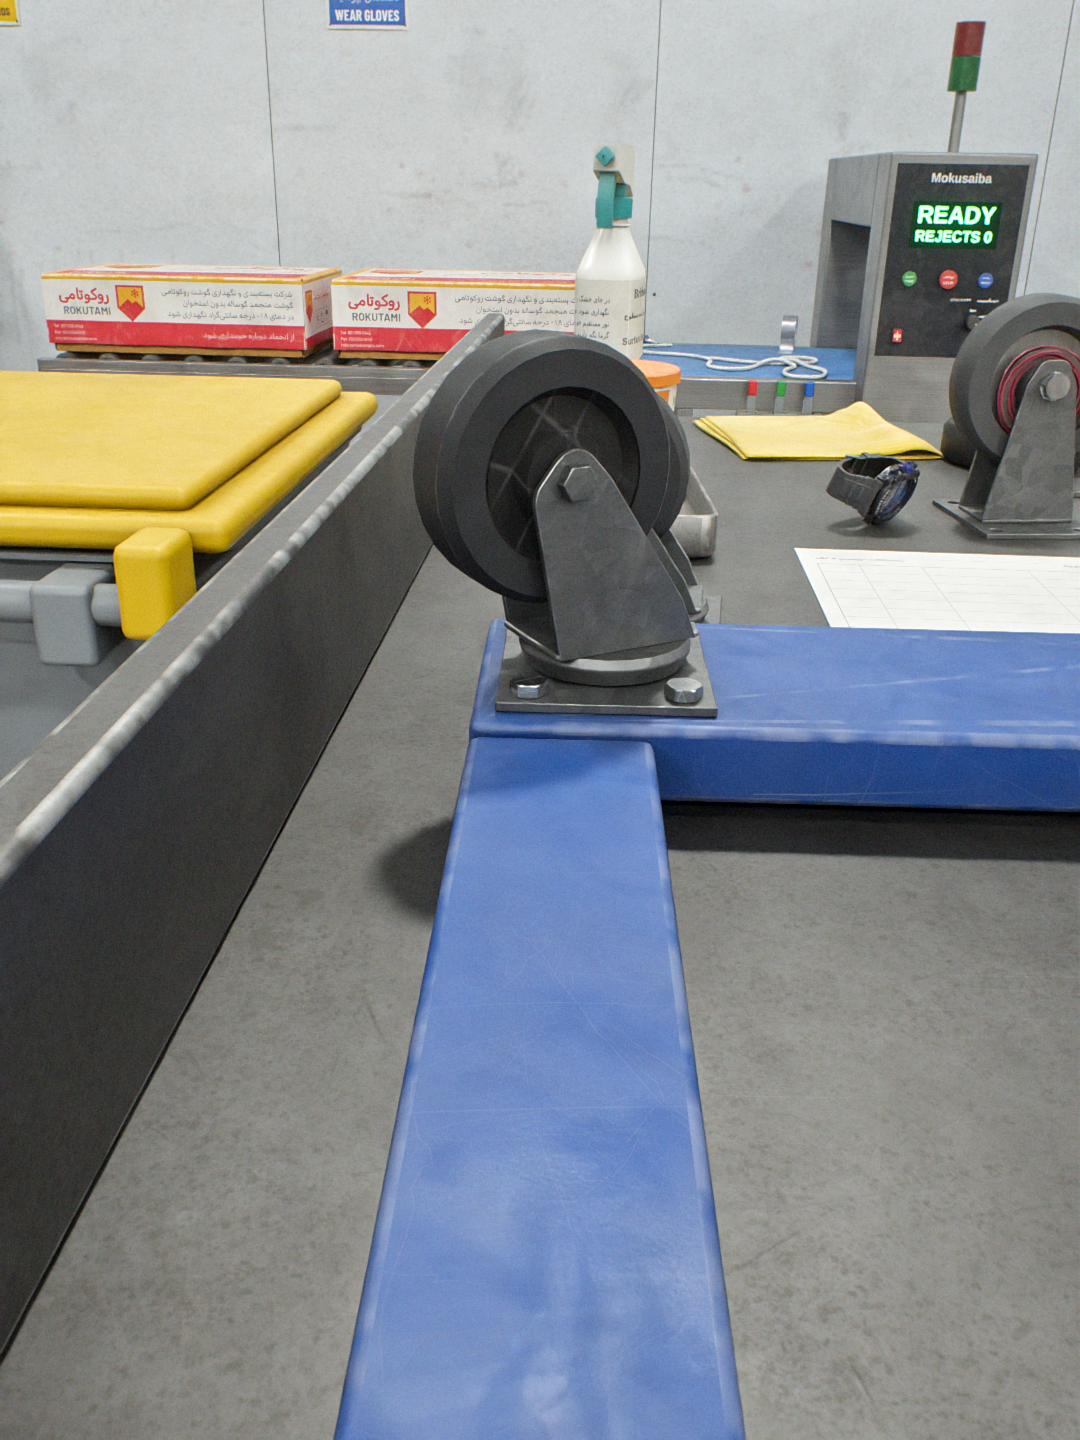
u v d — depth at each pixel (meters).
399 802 0.490
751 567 0.799
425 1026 0.303
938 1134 0.323
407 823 0.474
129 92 3.210
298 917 0.413
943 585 0.766
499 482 0.451
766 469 1.075
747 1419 0.248
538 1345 0.221
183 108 3.217
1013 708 0.484
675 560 0.694
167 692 0.338
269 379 1.226
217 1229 0.290
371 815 0.480
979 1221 0.296
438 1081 0.285
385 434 0.668
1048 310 0.846
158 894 0.336
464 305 2.732
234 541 0.808
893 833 0.473
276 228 3.321
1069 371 0.857
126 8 3.131
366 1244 0.287
